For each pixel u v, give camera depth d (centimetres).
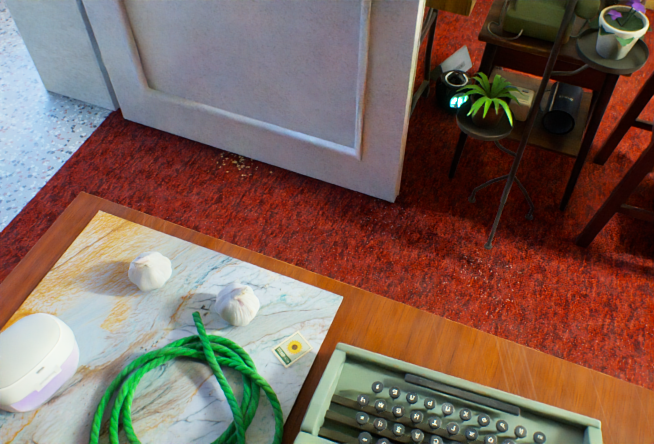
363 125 164.5
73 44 190.0
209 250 81.4
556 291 166.8
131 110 199.7
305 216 181.6
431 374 68.3
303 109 171.0
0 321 75.1
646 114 209.5
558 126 175.8
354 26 143.8
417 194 187.1
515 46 148.8
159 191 186.9
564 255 174.0
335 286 78.6
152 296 77.1
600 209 164.3
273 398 68.0
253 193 186.7
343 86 159.0
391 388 66.6
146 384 70.1
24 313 75.5
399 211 183.0
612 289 167.4
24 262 80.3
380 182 179.3
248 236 177.0
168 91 187.6
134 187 187.7
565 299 165.3
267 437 66.6
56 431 66.8
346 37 147.0
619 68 123.9
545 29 145.9
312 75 160.2
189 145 198.7
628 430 67.7
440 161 195.4
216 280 78.6
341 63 153.6
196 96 184.3
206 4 156.0
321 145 176.3
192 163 193.9
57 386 69.0
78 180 189.2
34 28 191.4
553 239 177.3
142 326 74.6
